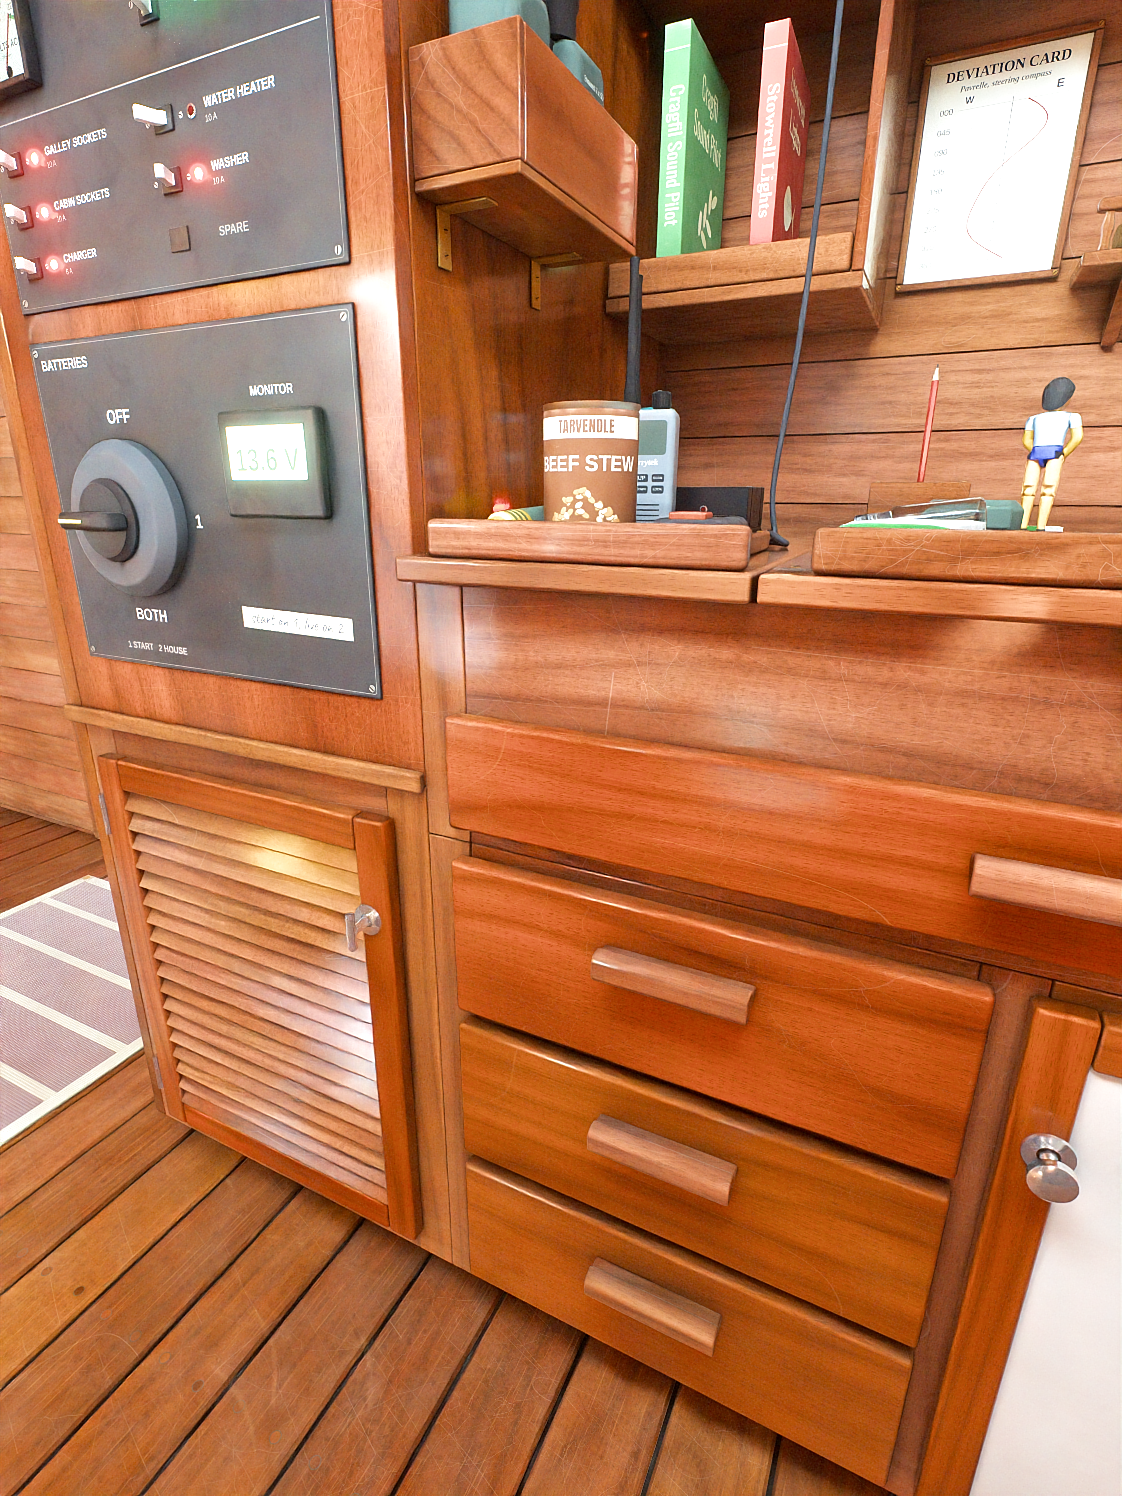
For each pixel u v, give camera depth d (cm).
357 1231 97.8
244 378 63.9
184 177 60.8
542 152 54.0
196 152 59.7
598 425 57.6
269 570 68.9
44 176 67.4
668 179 82.3
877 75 69.7
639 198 90.8
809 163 93.0
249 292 61.6
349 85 52.9
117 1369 82.4
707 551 48.6
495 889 65.3
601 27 76.8
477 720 61.5
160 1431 77.0
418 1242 89.1
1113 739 43.7
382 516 62.0
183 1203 101.6
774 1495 72.2
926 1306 58.3
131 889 91.3
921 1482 63.1
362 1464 74.5
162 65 58.8
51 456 77.9
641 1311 67.8
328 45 52.4
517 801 61.6
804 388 100.3
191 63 57.6
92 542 73.5
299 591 68.0
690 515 58.7
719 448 107.2
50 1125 114.0
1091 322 85.5
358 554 63.8
